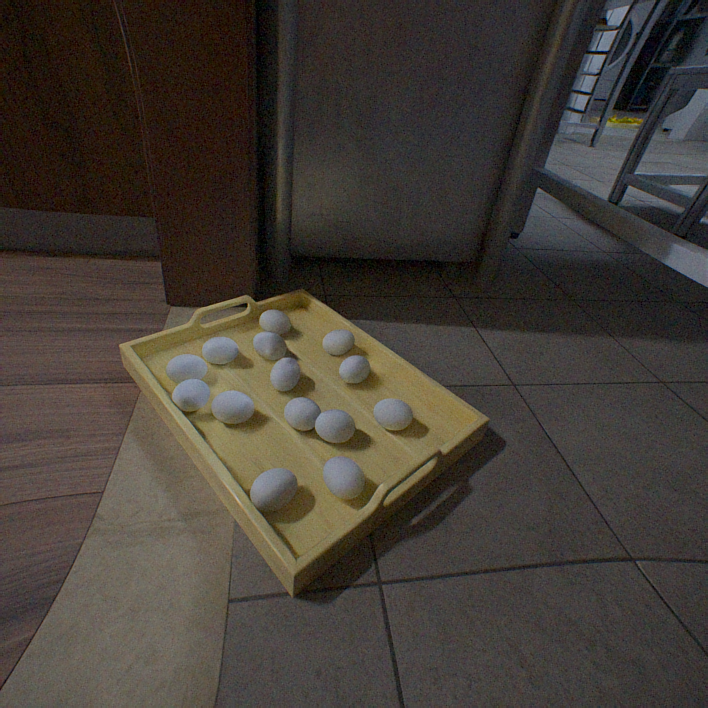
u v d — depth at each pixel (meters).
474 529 0.533
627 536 0.552
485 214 1.033
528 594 0.477
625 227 0.946
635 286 1.199
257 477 0.543
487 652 0.429
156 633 0.412
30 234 0.948
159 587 0.440
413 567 0.486
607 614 0.475
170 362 0.644
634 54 2.898
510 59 0.858
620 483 0.620
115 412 0.618
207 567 0.460
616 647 0.455
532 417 0.712
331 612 0.439
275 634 0.418
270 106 0.792
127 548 0.467
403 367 0.721
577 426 0.707
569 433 0.691
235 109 0.684
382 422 0.619
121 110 0.832
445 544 0.512
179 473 0.549
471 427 0.616
